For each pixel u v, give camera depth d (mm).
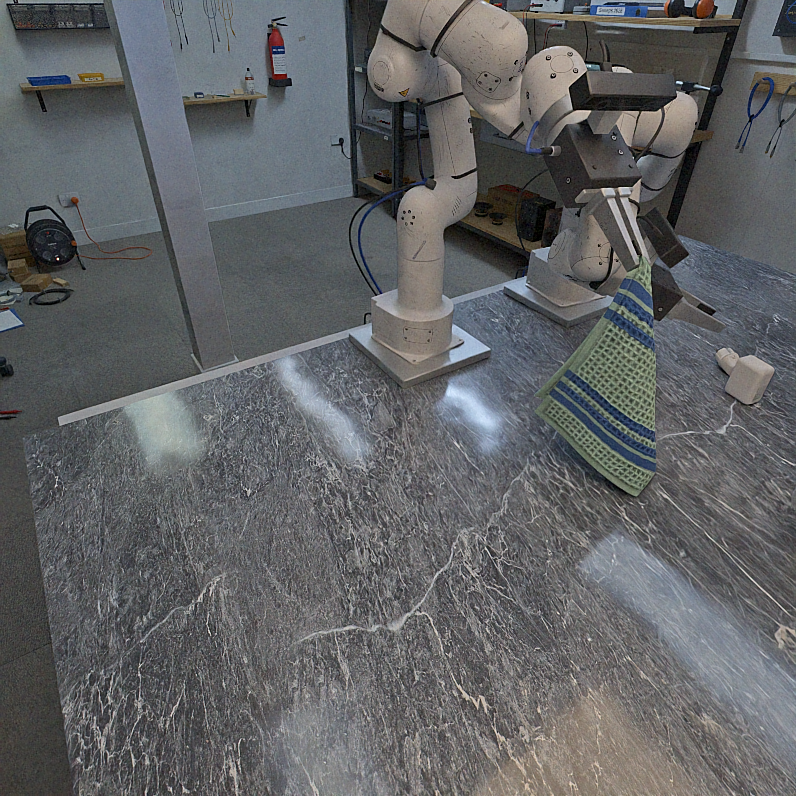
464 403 901
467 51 682
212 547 665
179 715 511
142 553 657
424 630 580
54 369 2451
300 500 727
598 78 557
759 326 1116
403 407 892
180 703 519
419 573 637
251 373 969
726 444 823
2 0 2873
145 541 672
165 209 1888
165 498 729
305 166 4221
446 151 906
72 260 3441
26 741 1237
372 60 768
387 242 3719
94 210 3594
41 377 2400
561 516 708
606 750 489
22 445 2041
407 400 907
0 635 1440
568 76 637
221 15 3395
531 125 702
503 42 658
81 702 519
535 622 588
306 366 988
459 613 596
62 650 560
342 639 572
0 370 2370
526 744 493
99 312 2887
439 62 800
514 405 898
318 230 3899
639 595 615
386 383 946
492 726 504
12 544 1676
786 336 1084
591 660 555
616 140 639
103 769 475
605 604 606
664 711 516
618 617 593
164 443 818
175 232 1945
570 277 803
